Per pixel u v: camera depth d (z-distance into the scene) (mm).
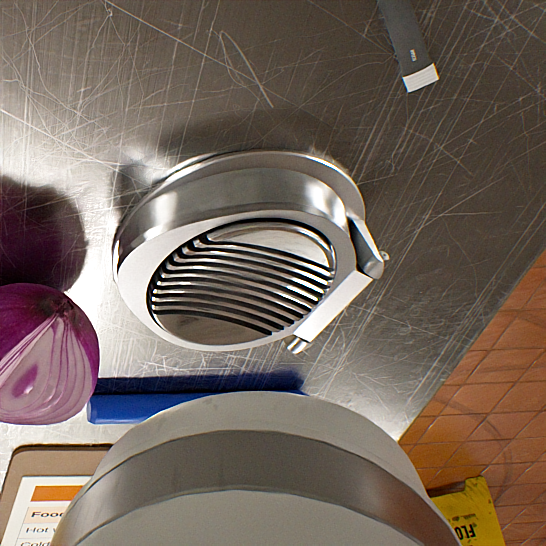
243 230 348
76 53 310
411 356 493
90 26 302
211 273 376
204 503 119
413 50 317
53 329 369
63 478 551
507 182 388
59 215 373
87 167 353
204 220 346
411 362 498
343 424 175
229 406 182
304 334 413
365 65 328
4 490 558
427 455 2626
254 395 187
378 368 499
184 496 123
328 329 463
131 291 375
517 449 2664
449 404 2393
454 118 355
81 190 363
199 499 121
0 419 407
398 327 469
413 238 411
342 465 132
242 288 387
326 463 131
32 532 609
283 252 371
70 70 315
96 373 381
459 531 2725
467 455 2656
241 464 129
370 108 345
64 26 301
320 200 359
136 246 354
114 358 461
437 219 403
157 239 351
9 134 335
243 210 345
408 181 381
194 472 129
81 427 513
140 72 319
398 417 548
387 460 166
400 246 415
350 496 123
